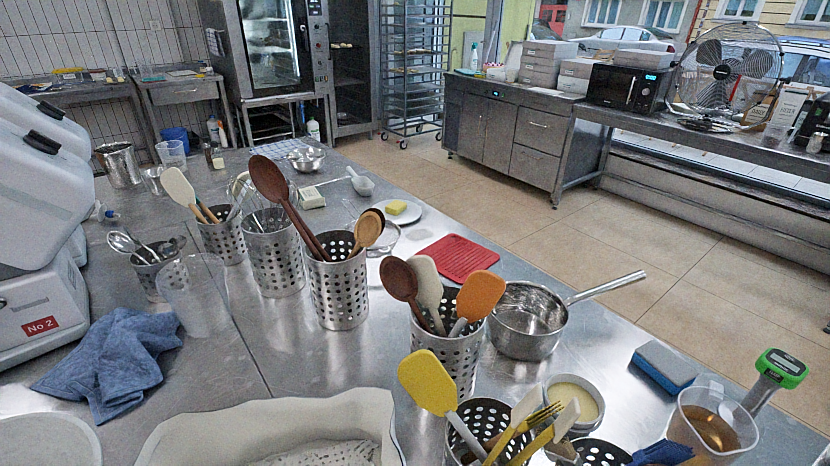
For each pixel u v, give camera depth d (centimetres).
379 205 127.2
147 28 335.9
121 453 57.2
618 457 47.4
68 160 71.0
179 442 42.8
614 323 83.2
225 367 71.7
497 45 415.6
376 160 400.2
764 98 199.0
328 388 68.3
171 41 351.0
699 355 182.1
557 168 297.3
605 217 301.3
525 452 44.1
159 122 372.4
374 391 45.9
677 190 297.5
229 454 46.4
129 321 70.8
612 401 66.6
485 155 353.7
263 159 68.2
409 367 45.7
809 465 56.5
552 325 80.6
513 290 83.4
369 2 379.8
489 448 52.0
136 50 337.6
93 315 82.5
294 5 324.4
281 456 48.8
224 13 295.8
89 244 106.5
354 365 72.7
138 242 85.0
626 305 212.8
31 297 68.4
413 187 343.8
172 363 72.1
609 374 71.6
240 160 164.1
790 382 53.3
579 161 313.9
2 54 290.0
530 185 351.8
